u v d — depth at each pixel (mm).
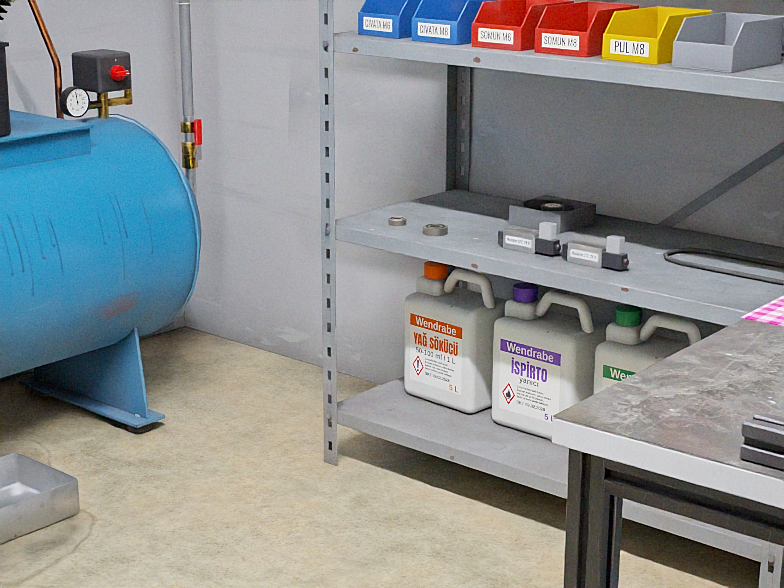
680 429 1146
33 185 2815
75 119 3141
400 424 2846
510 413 2808
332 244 2824
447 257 2644
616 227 2797
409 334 2957
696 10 2431
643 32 2461
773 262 2524
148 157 3034
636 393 1224
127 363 3120
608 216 2884
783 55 2447
